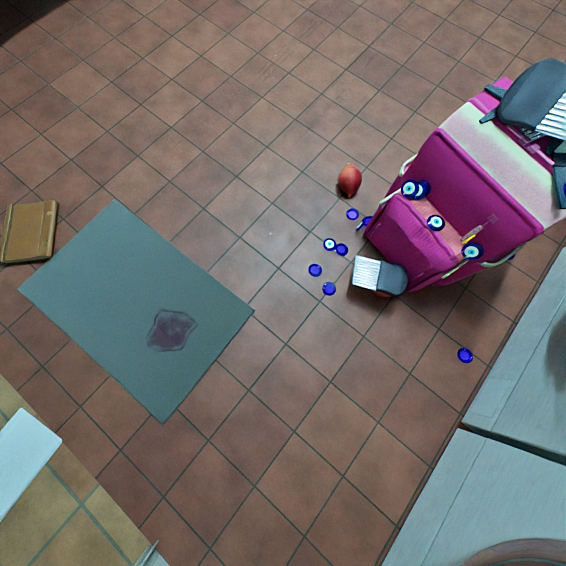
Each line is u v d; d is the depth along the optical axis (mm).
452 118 537
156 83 1012
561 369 557
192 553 629
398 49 1074
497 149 510
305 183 902
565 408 499
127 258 814
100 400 714
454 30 1104
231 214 867
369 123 974
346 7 1135
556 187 473
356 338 766
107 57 1042
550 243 853
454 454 642
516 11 1133
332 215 871
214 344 749
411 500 662
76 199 875
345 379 736
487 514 490
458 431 679
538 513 429
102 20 1094
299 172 914
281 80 1024
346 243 845
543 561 347
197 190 890
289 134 956
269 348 756
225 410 711
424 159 598
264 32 1091
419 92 1016
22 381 725
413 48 1076
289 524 645
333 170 917
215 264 821
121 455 680
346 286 807
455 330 776
